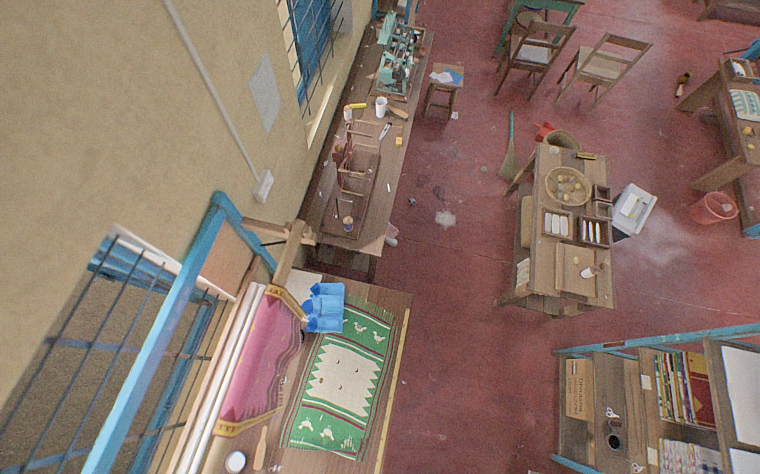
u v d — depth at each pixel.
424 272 2.888
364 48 2.898
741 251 3.048
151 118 0.840
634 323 2.763
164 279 1.334
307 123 2.278
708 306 2.836
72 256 0.714
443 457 2.355
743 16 4.391
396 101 2.665
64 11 0.592
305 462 1.647
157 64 0.820
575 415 2.248
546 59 3.316
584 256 2.189
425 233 3.034
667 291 2.879
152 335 0.995
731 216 2.981
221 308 1.773
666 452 1.587
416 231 3.040
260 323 1.133
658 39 4.166
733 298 2.870
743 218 3.134
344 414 1.734
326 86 2.416
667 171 3.377
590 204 2.387
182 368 1.643
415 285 2.840
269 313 1.151
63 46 0.603
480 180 3.275
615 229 2.901
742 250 3.052
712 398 1.381
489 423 2.446
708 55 4.075
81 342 0.880
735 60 3.176
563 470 2.343
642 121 3.630
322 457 1.657
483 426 2.437
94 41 0.656
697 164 3.422
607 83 3.277
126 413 0.935
